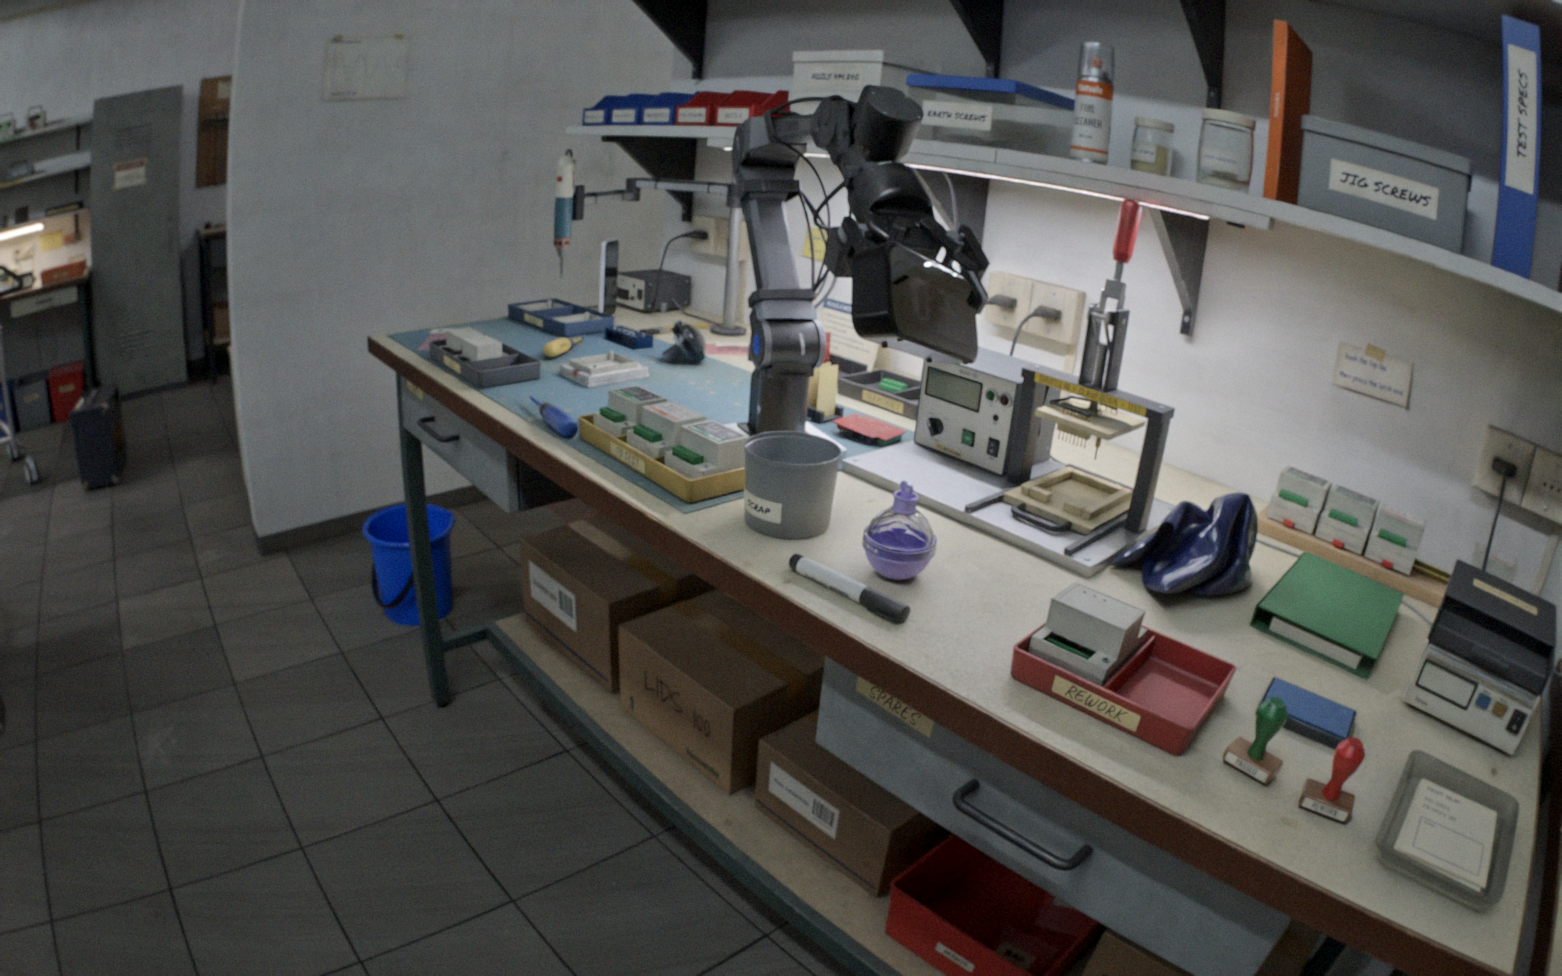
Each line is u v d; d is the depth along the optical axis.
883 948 1.206
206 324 4.421
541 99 2.716
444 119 2.501
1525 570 0.833
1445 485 0.921
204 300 4.361
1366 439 1.006
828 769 1.381
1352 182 0.751
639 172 3.102
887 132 0.788
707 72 1.828
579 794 1.755
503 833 1.609
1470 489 0.891
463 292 2.782
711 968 1.359
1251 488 1.160
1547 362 0.765
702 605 1.767
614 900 1.486
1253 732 0.628
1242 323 1.119
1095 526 0.946
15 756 1.361
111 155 3.302
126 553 2.381
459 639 1.947
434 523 2.401
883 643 0.741
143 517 2.644
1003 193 1.370
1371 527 0.949
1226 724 0.640
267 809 1.516
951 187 1.202
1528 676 0.538
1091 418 0.973
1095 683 0.664
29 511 2.524
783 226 1.138
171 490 2.891
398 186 2.479
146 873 1.232
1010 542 0.946
